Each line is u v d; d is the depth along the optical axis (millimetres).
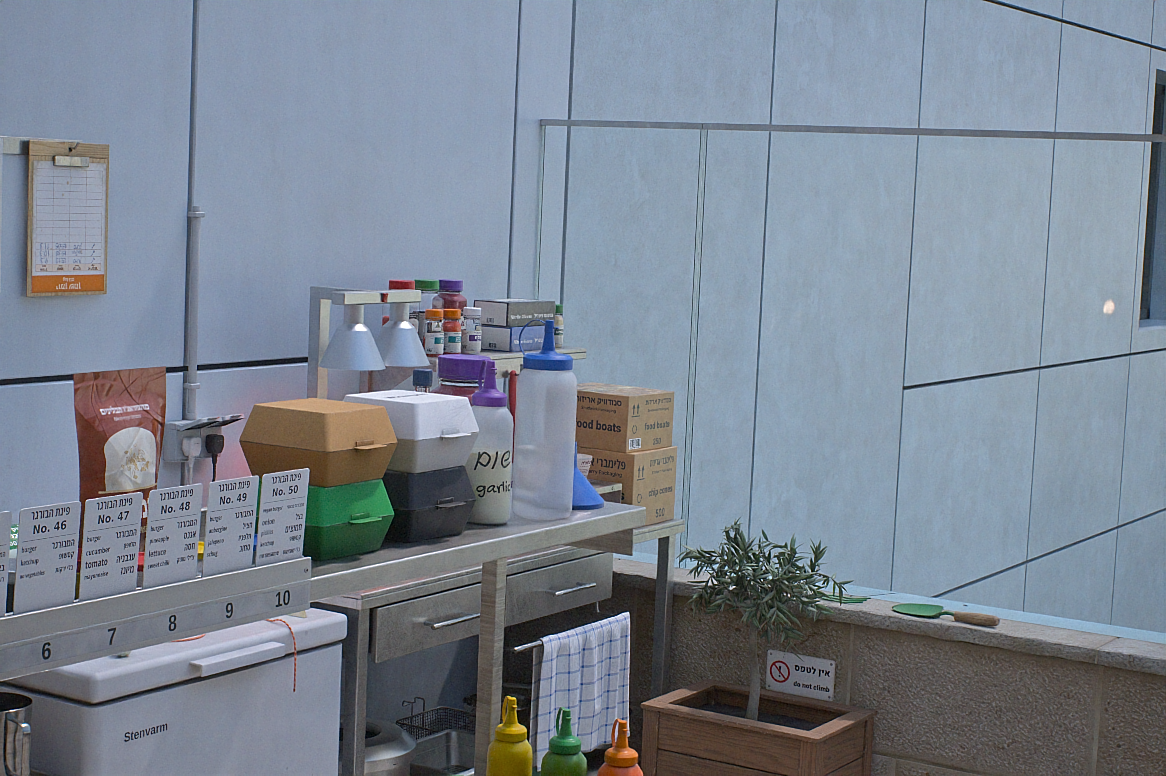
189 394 4713
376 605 4350
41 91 4272
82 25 4352
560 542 2419
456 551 2239
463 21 5516
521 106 5788
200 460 4790
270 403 2174
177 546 1837
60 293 4341
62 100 4324
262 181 4887
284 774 4165
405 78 5323
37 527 1688
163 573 1827
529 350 5430
